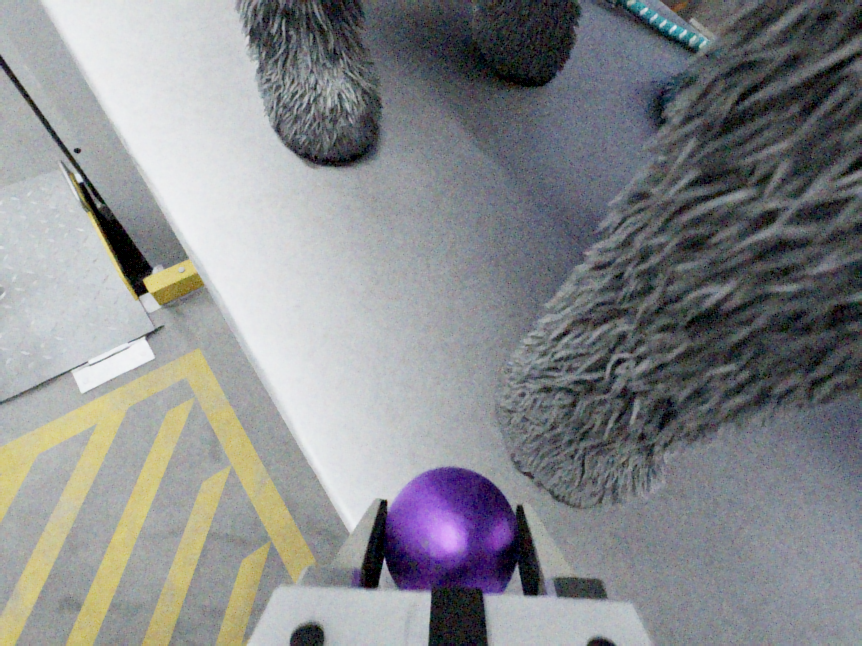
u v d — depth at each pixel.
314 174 0.280
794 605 0.211
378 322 0.243
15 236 1.089
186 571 0.856
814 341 0.078
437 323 0.247
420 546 0.129
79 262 1.083
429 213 0.279
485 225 0.281
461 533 0.128
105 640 0.797
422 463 0.215
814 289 0.075
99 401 0.963
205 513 0.902
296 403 0.218
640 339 0.119
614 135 0.334
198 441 0.957
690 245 0.094
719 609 0.205
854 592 0.217
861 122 0.060
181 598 0.838
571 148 0.322
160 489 0.909
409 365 0.235
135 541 0.865
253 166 0.276
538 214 0.291
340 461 0.210
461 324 0.249
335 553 0.904
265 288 0.242
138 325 1.038
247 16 0.222
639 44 0.389
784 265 0.080
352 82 0.248
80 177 1.190
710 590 0.208
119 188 1.077
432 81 0.332
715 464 0.235
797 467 0.241
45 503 0.872
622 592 0.203
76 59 0.295
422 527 0.131
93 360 0.993
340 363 0.230
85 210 1.085
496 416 0.230
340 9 0.227
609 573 0.205
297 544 0.901
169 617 0.823
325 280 0.249
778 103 0.073
